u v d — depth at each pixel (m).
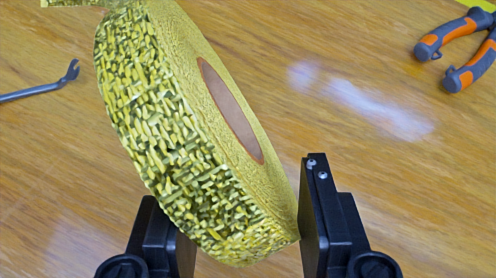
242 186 0.094
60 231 0.310
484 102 0.397
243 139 0.152
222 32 0.399
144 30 0.097
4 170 0.325
